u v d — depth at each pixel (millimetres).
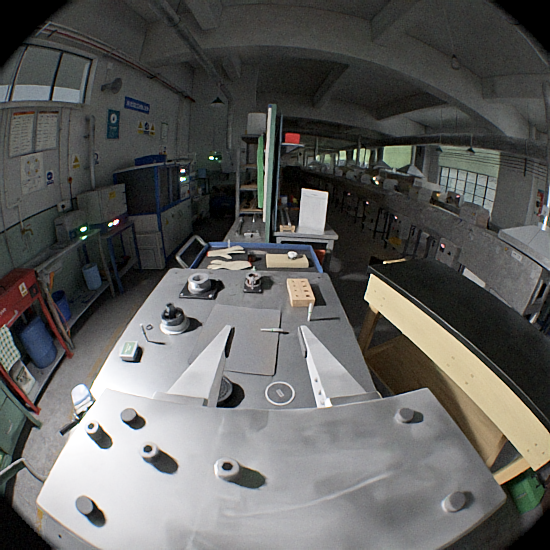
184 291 821
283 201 2522
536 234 894
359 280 2831
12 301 673
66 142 1217
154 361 525
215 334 645
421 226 2650
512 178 3390
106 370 457
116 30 850
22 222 926
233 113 4505
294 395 485
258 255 1389
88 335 1548
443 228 2151
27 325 881
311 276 1011
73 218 1397
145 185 2329
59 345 1332
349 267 3160
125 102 1935
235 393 478
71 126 1188
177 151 4158
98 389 398
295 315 758
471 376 536
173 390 83
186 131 4483
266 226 1498
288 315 756
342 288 2627
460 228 1857
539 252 826
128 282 2428
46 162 1040
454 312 690
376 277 988
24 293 799
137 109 2290
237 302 803
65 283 1629
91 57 873
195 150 4917
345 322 736
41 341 971
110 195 1843
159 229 2605
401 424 51
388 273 946
